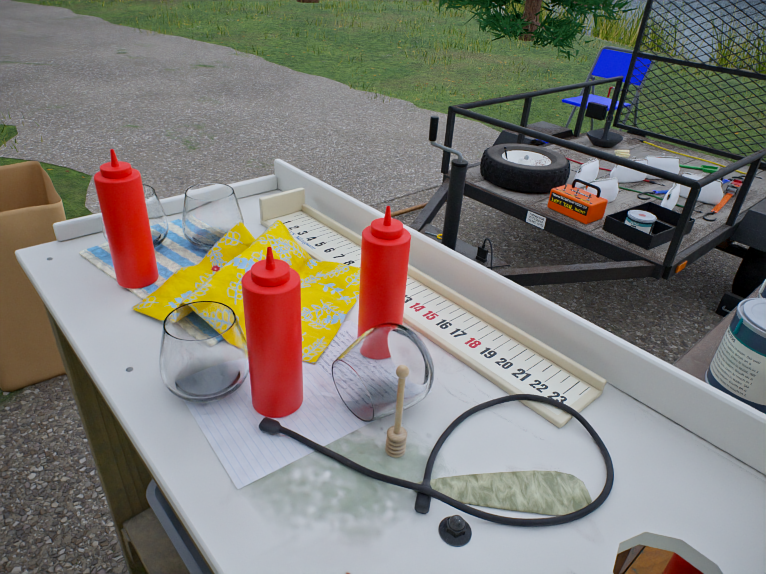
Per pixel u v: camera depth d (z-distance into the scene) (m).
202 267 0.820
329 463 0.539
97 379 0.621
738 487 0.544
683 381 0.591
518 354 0.690
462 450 0.563
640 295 2.601
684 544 0.490
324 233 0.943
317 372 0.650
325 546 0.465
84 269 0.814
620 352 0.638
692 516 0.512
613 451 0.574
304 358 0.666
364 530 0.480
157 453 0.537
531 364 0.675
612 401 0.639
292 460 0.538
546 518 0.493
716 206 2.436
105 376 0.624
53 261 0.828
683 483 0.544
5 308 1.697
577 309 2.464
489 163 2.488
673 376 0.597
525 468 0.548
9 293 1.684
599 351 0.659
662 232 2.044
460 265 0.790
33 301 1.735
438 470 0.540
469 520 0.494
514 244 2.978
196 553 1.117
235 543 0.462
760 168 2.971
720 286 2.720
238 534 0.469
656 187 2.622
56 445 1.652
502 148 2.625
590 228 2.178
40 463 1.594
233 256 0.841
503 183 2.454
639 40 3.224
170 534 0.992
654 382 0.617
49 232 1.668
